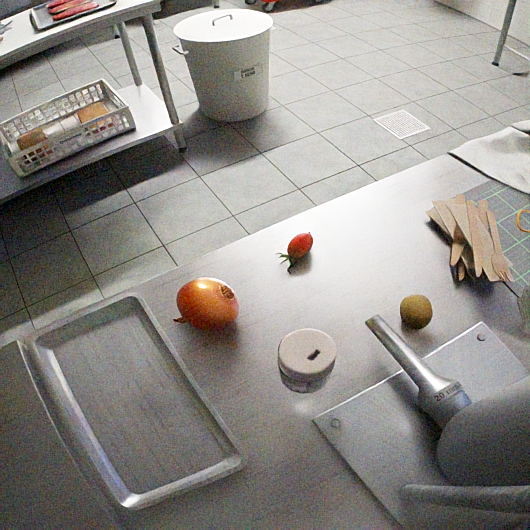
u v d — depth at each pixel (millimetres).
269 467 478
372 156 1973
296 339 452
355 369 542
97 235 1795
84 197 1921
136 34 2861
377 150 1994
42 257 1748
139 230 1796
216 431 502
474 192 690
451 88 2285
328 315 586
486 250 586
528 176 691
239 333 577
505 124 2099
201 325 530
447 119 2118
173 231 1784
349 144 2023
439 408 450
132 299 597
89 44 2848
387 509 429
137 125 1886
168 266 1692
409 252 634
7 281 1690
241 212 1823
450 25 2819
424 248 637
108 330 586
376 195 697
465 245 611
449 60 2478
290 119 2144
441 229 648
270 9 2923
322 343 448
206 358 560
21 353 571
